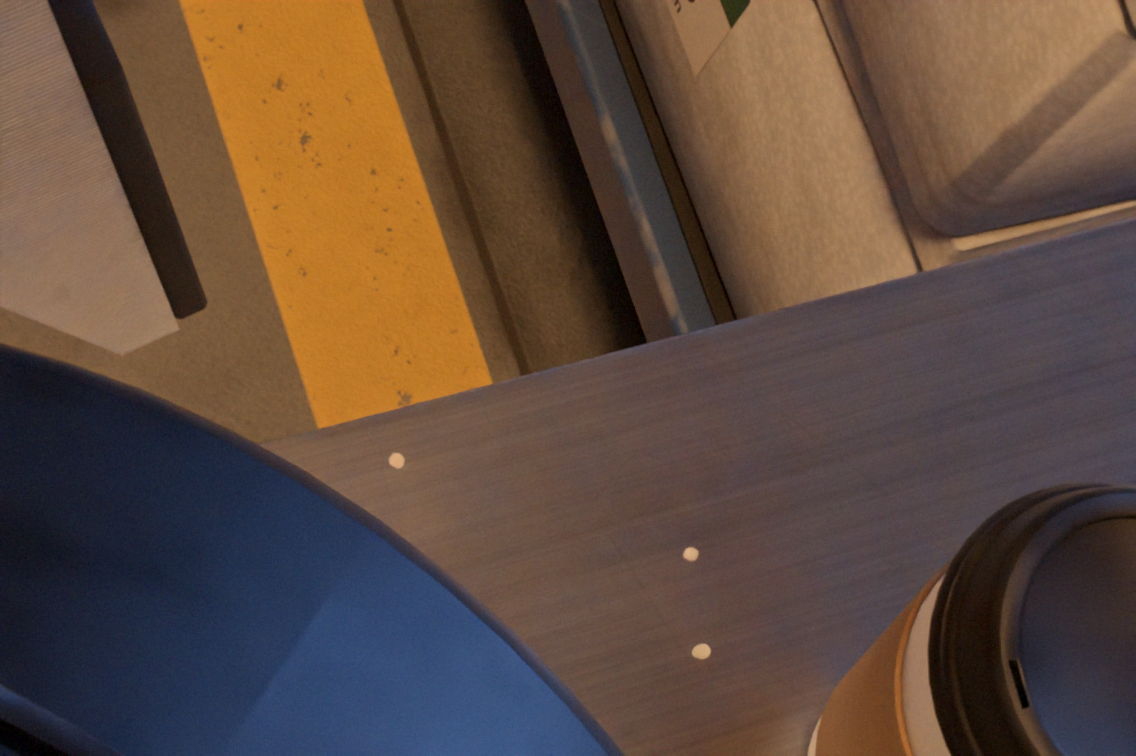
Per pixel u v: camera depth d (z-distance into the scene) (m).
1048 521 0.441
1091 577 0.443
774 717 0.534
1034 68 1.003
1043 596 0.439
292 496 0.242
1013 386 0.572
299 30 1.505
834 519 0.551
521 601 0.528
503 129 1.519
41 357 0.243
